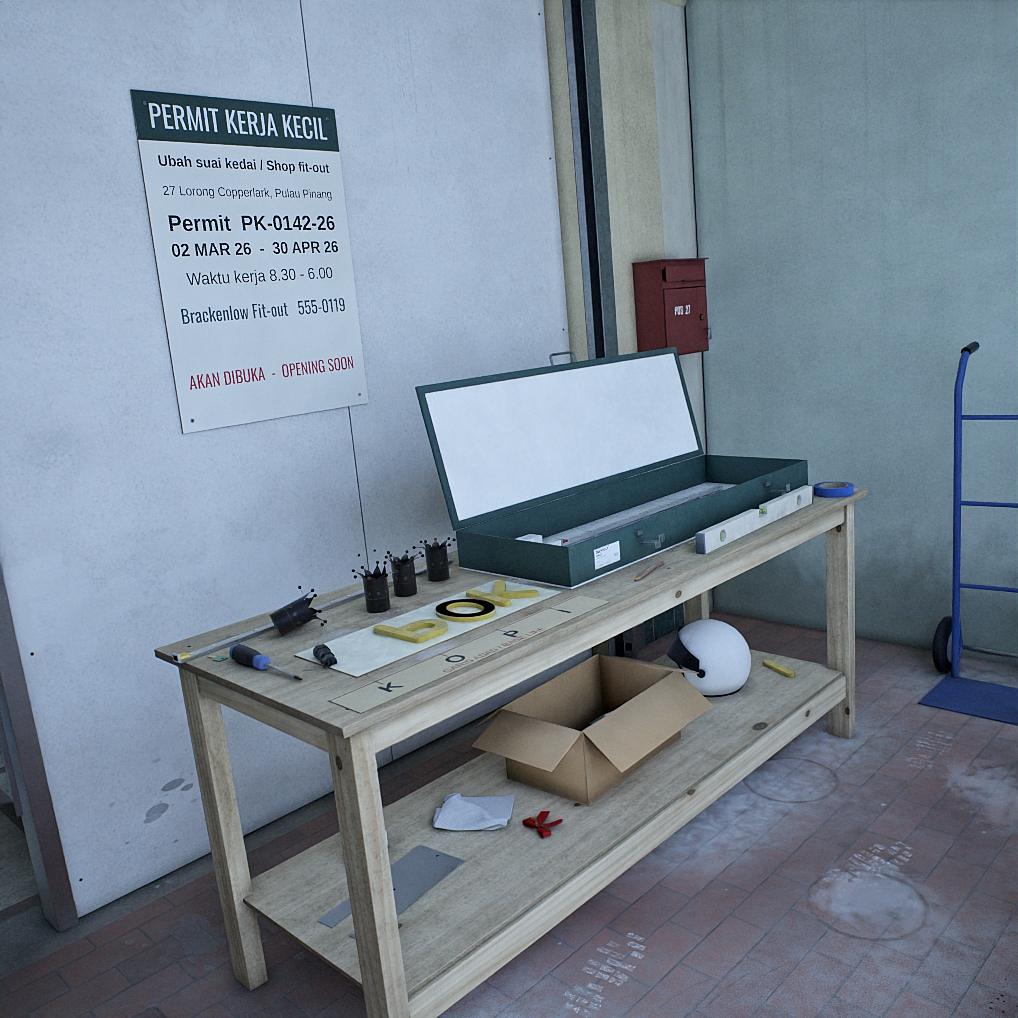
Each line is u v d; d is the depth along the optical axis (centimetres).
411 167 284.9
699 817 252.0
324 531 273.4
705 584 221.5
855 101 326.8
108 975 208.0
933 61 306.3
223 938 218.1
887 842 232.4
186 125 232.1
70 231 215.0
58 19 208.7
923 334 327.9
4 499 209.7
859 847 231.5
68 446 219.0
